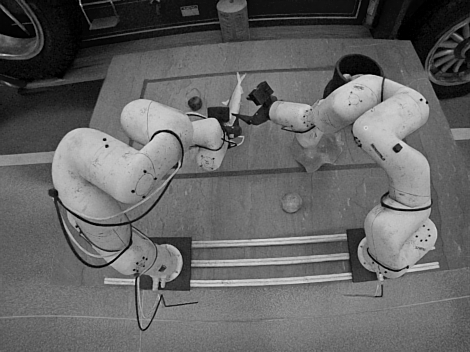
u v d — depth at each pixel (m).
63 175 0.382
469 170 1.773
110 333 1.376
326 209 0.943
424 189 0.482
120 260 0.555
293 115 0.764
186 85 1.213
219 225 0.928
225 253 0.885
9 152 1.941
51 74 1.526
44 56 1.399
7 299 1.456
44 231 1.646
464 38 1.563
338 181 0.988
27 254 1.576
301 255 0.877
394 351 1.311
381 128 0.454
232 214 0.944
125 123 0.456
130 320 1.410
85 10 1.464
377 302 1.431
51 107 2.138
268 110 0.851
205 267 0.866
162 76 1.246
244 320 1.415
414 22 1.485
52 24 1.221
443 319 1.367
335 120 0.594
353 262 0.836
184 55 1.305
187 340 1.367
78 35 1.354
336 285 1.485
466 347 1.299
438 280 1.464
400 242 0.494
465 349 1.295
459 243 0.869
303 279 0.827
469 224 0.897
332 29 1.683
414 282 1.468
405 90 0.504
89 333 1.373
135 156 0.379
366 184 0.980
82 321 1.401
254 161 1.032
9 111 2.140
